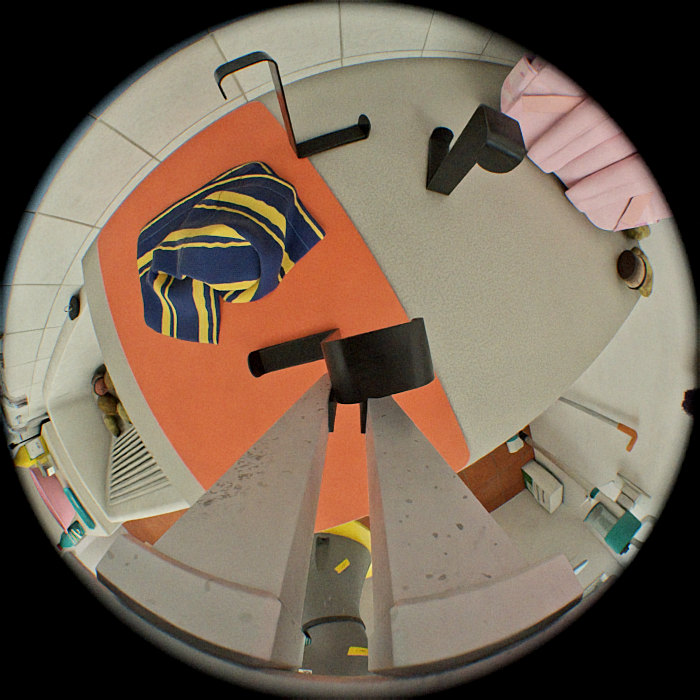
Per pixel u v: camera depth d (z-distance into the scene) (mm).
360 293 228
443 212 218
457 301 231
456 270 227
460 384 243
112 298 229
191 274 182
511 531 1036
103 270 223
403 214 220
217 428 250
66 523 300
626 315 225
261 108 193
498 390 244
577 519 736
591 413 560
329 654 166
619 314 226
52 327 248
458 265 226
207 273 184
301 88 190
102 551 928
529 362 239
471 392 244
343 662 147
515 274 226
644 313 261
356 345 89
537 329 234
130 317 233
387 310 230
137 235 217
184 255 178
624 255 188
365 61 176
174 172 205
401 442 61
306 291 228
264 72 149
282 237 198
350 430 247
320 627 233
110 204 195
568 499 855
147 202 211
